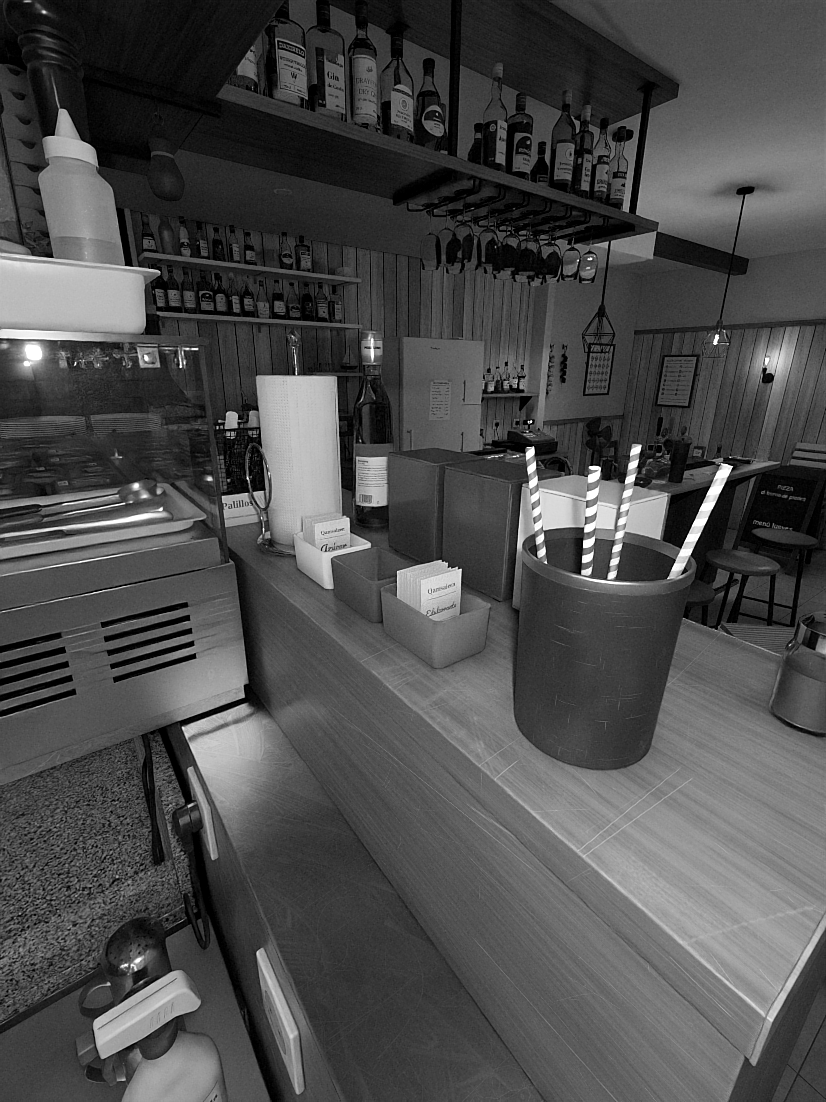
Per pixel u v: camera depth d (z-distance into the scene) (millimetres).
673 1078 249
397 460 664
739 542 4680
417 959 428
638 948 249
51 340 511
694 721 373
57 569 565
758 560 2602
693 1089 241
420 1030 382
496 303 4743
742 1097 271
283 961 426
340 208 2895
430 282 4264
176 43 940
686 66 1882
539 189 1724
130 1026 445
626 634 288
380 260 3948
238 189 2601
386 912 465
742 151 2601
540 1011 329
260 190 2613
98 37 924
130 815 961
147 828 934
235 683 736
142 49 958
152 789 719
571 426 5898
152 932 660
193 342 583
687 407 5773
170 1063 482
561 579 292
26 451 1457
